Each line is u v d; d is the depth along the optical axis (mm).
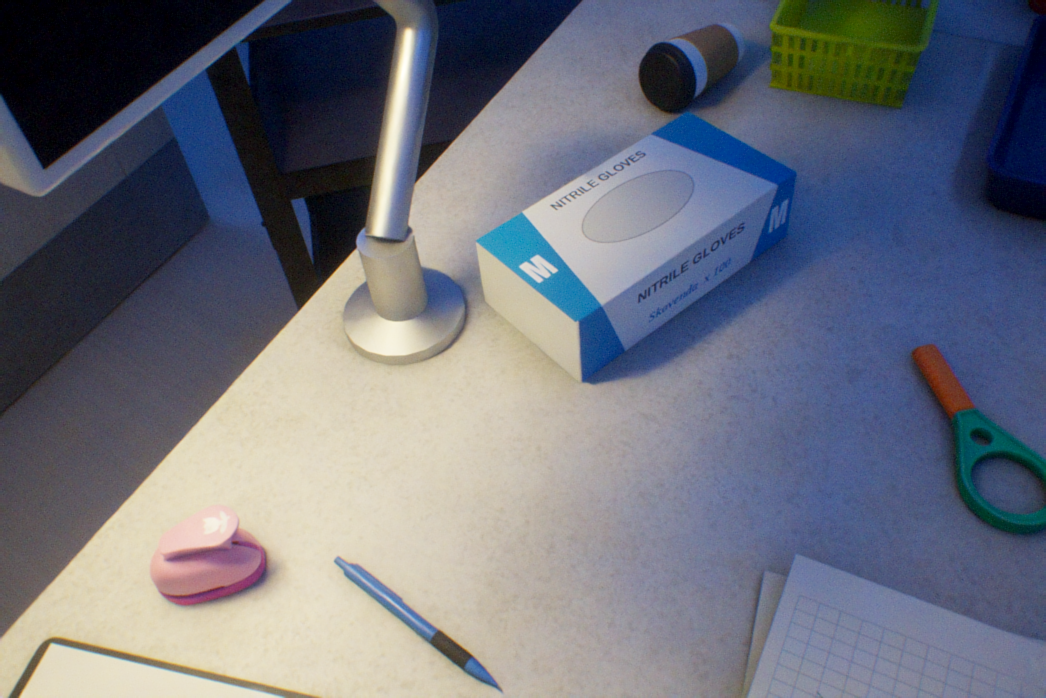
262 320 2268
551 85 982
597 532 627
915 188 825
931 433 655
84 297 2235
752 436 667
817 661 538
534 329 727
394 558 627
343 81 1718
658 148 783
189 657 593
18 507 1963
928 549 597
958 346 704
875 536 607
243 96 1410
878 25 997
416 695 564
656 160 773
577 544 622
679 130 797
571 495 648
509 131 935
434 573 617
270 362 756
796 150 875
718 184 746
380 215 694
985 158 780
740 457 656
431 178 896
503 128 939
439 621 595
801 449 656
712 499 636
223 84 1390
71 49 368
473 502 651
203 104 2926
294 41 1829
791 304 747
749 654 557
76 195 2127
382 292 723
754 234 759
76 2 364
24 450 2064
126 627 611
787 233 802
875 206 814
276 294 2324
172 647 599
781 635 551
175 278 2397
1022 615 564
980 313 724
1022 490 619
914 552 597
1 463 2046
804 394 687
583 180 764
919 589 580
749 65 974
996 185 780
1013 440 632
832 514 620
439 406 710
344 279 813
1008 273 749
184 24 413
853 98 916
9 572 1860
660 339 735
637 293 691
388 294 723
